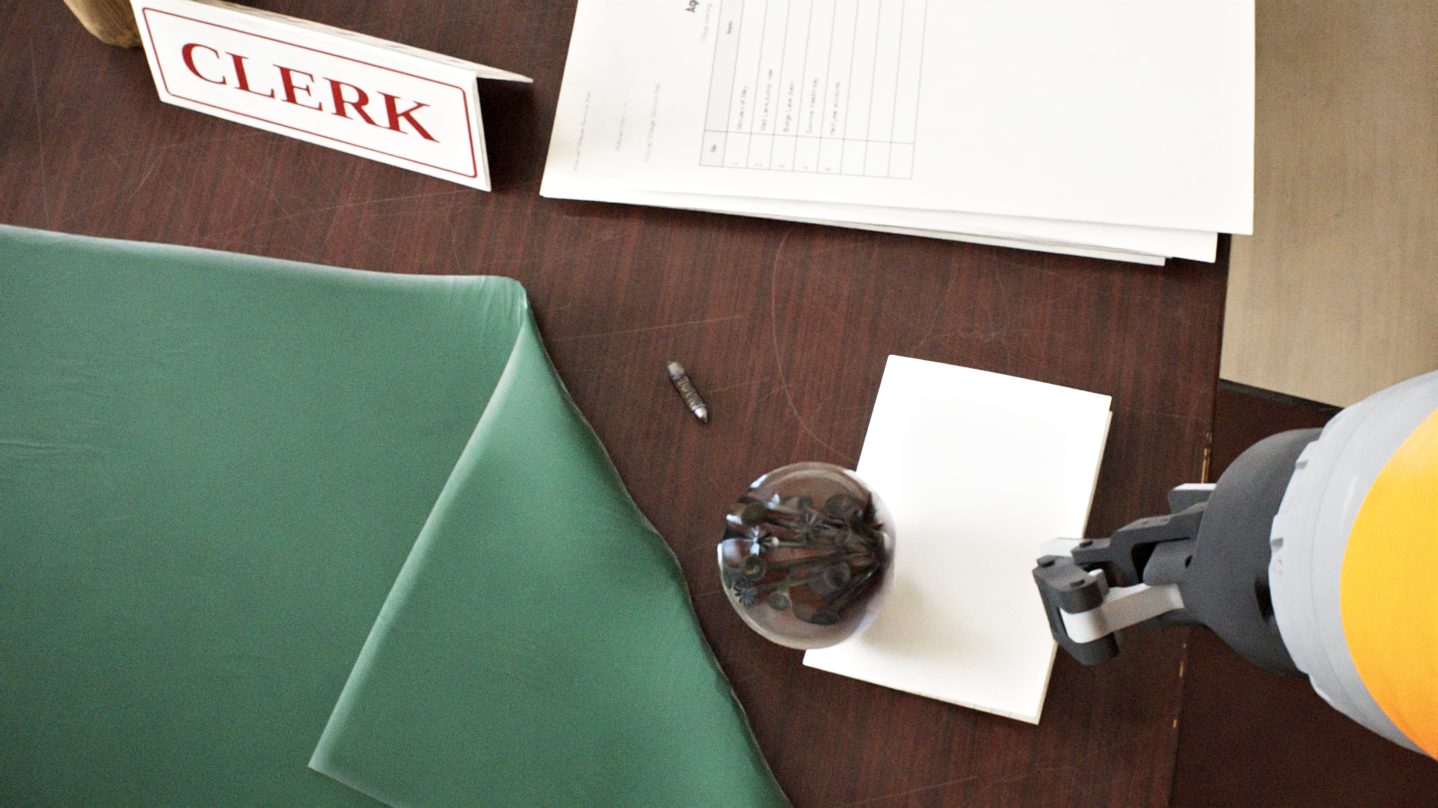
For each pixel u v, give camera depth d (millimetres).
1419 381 469
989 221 879
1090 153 881
